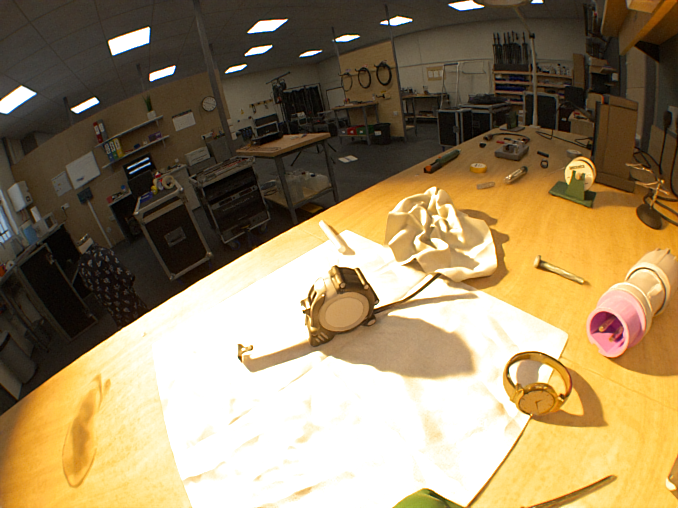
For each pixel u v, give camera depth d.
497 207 0.390
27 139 2.090
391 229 0.338
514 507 0.086
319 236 0.411
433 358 0.200
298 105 9.187
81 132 2.505
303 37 4.942
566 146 0.653
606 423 0.101
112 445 0.139
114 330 1.590
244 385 0.204
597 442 0.094
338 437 0.157
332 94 8.971
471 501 0.100
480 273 0.258
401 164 3.643
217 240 2.622
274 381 0.206
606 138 0.341
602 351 0.141
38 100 1.544
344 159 4.398
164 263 1.771
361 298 0.216
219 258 2.279
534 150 0.636
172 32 2.339
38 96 1.467
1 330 0.962
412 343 0.217
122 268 1.300
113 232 3.376
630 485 0.052
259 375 0.213
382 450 0.144
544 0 2.351
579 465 0.088
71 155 2.494
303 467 0.139
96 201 3.030
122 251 3.070
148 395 0.196
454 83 5.495
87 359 0.237
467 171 0.548
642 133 0.717
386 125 4.669
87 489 0.089
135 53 2.353
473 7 3.427
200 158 3.753
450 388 0.173
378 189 0.534
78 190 2.745
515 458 0.114
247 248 2.285
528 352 0.169
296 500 0.119
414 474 0.125
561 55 3.471
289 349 0.235
